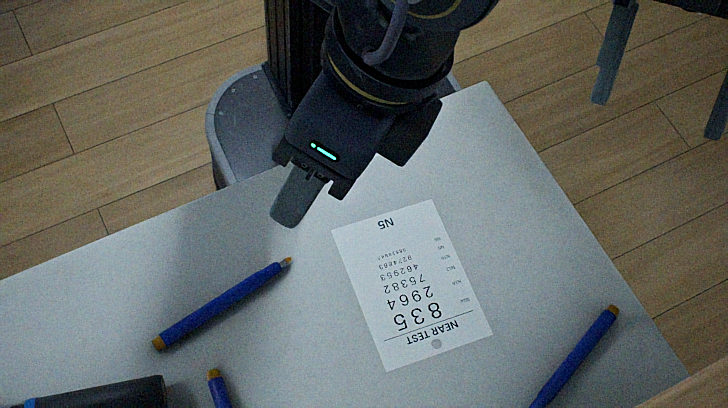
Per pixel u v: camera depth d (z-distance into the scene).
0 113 1.807
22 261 1.659
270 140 1.524
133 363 0.712
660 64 1.963
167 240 0.764
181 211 0.778
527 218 0.794
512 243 0.781
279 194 0.524
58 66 1.869
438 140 0.827
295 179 0.505
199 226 0.772
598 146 1.852
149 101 1.841
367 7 0.398
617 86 1.928
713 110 0.584
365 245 0.771
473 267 0.768
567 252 0.780
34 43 1.893
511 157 0.823
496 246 0.779
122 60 1.886
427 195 0.799
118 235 0.763
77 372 0.706
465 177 0.810
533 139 1.851
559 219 0.795
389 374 0.719
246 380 0.710
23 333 0.718
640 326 0.752
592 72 1.942
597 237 1.752
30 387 0.698
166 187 1.749
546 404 0.705
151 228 0.768
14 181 1.736
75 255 0.753
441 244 0.775
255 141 1.521
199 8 1.963
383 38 0.404
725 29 2.021
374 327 0.736
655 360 0.738
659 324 1.673
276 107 1.556
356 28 0.410
